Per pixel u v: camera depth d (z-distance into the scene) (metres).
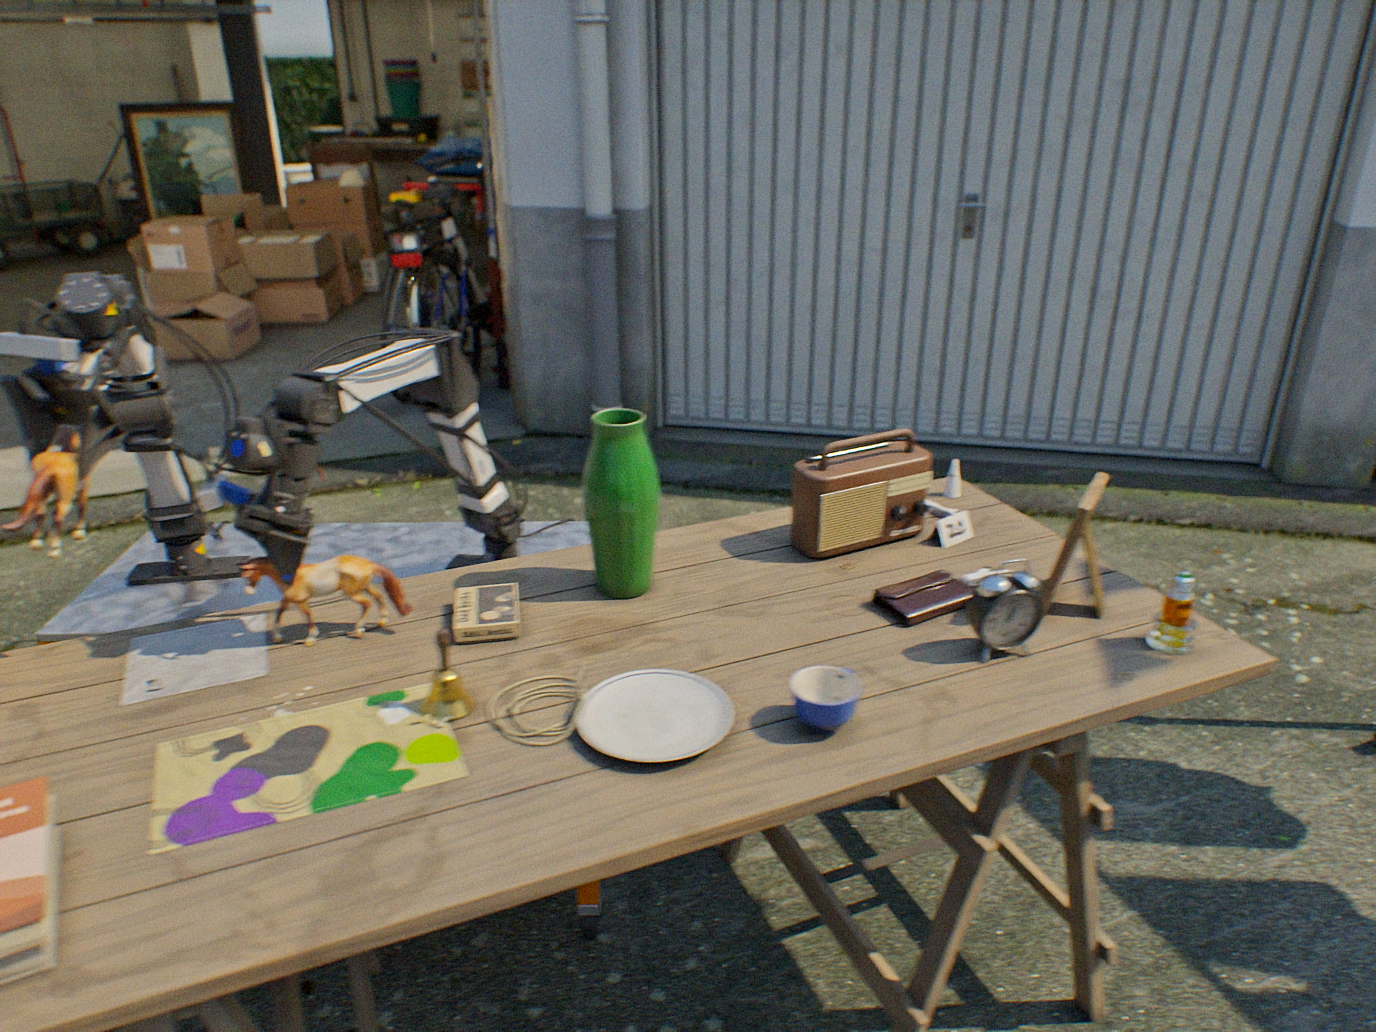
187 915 1.038
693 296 4.267
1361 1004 1.798
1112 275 3.886
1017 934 1.945
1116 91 3.633
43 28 9.074
